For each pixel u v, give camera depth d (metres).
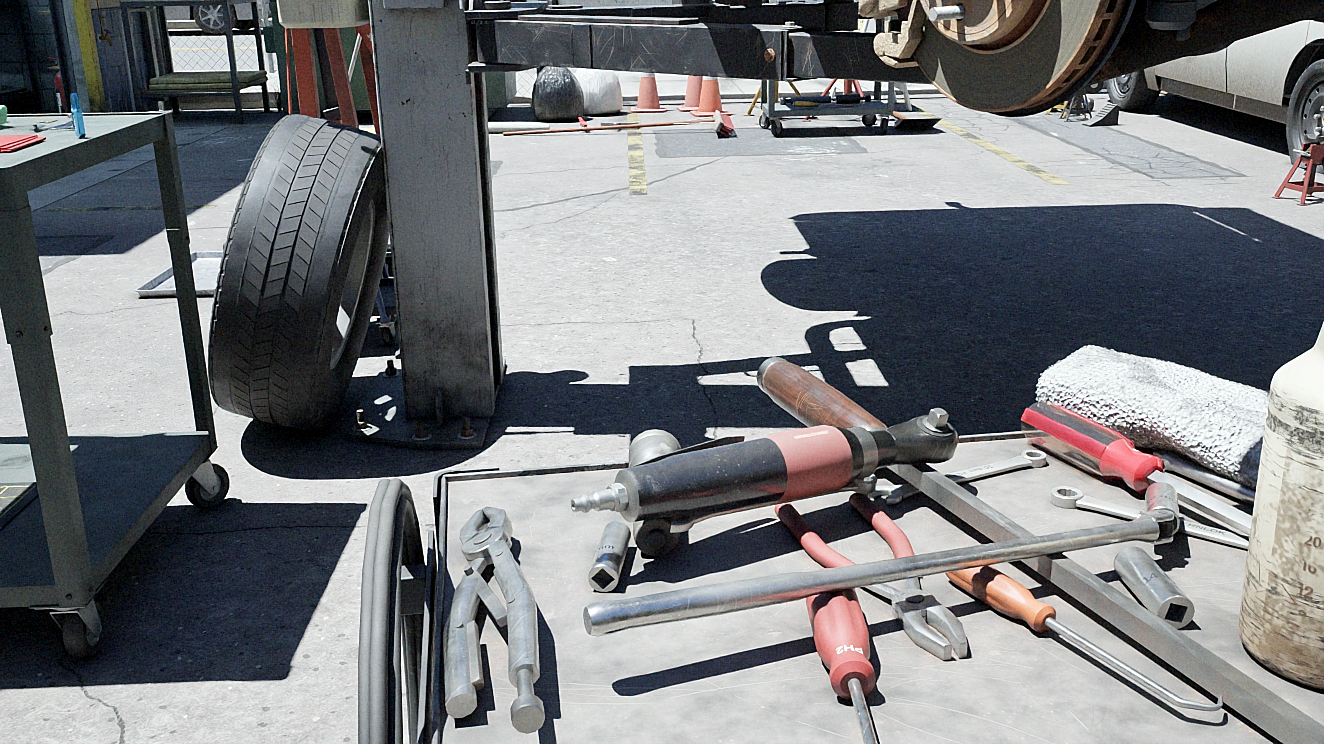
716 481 0.775
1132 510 0.843
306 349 2.795
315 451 3.039
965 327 3.928
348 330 3.302
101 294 4.523
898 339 3.821
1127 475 0.873
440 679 0.665
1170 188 6.081
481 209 3.069
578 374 3.559
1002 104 1.158
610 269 4.745
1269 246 4.885
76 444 2.646
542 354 3.745
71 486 2.016
